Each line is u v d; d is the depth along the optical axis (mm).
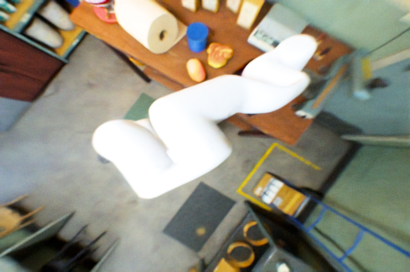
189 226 1571
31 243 1252
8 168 1621
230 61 708
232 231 1566
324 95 629
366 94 429
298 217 1548
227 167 1585
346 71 636
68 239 1589
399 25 548
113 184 1598
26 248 1236
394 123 1036
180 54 712
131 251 1575
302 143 1581
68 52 1563
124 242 1579
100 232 1586
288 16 651
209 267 1383
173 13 719
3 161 1624
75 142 1618
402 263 835
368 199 1156
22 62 1301
